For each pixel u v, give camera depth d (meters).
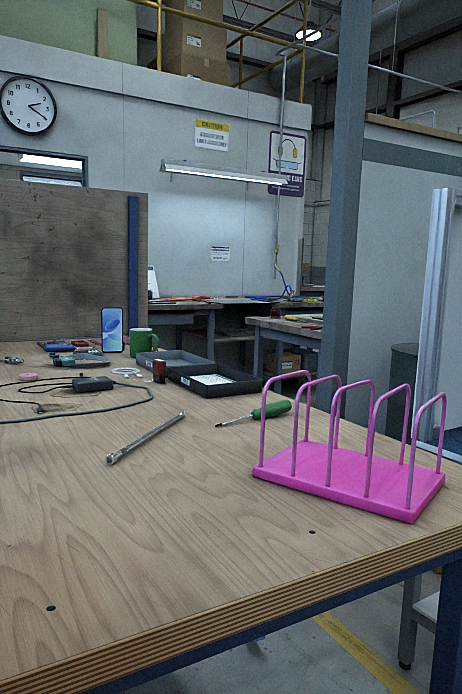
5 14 4.374
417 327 2.868
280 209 5.326
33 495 0.740
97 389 1.331
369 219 2.571
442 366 1.571
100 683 0.460
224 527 0.667
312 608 0.663
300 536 0.651
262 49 9.293
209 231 4.964
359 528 0.675
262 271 5.334
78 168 7.533
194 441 0.984
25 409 1.156
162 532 0.650
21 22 4.443
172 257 4.817
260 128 5.066
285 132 5.213
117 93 4.339
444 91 7.763
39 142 4.106
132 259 2.285
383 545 0.636
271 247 5.343
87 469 0.837
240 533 0.654
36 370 1.558
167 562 0.586
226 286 5.150
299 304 4.695
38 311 2.142
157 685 1.549
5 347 1.935
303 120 5.274
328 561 0.598
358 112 2.435
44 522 0.666
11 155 6.719
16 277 2.080
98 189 2.186
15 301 2.092
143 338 1.783
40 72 4.014
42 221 2.095
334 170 2.513
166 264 4.798
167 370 1.508
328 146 9.990
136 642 0.472
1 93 3.875
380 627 1.829
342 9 2.407
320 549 0.622
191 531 0.655
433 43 7.882
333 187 2.525
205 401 1.269
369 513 0.717
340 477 0.792
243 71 9.175
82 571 0.564
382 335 2.742
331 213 2.548
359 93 2.420
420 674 1.623
